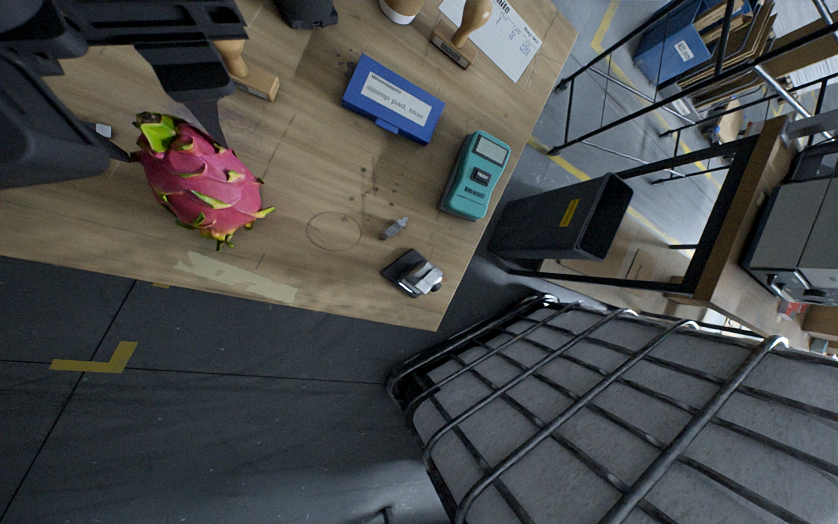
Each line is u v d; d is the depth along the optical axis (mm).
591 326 1068
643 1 1660
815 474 495
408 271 312
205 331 936
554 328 1165
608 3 1535
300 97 264
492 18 340
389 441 1334
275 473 1115
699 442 580
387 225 322
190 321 914
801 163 796
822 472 491
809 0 1975
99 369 832
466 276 1388
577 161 1618
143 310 857
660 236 2166
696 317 2196
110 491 889
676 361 801
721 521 453
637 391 744
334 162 286
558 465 620
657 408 678
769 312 936
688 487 508
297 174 273
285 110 260
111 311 825
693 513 471
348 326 1156
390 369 1276
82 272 785
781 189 718
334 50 270
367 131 296
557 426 695
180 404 937
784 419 569
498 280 1487
